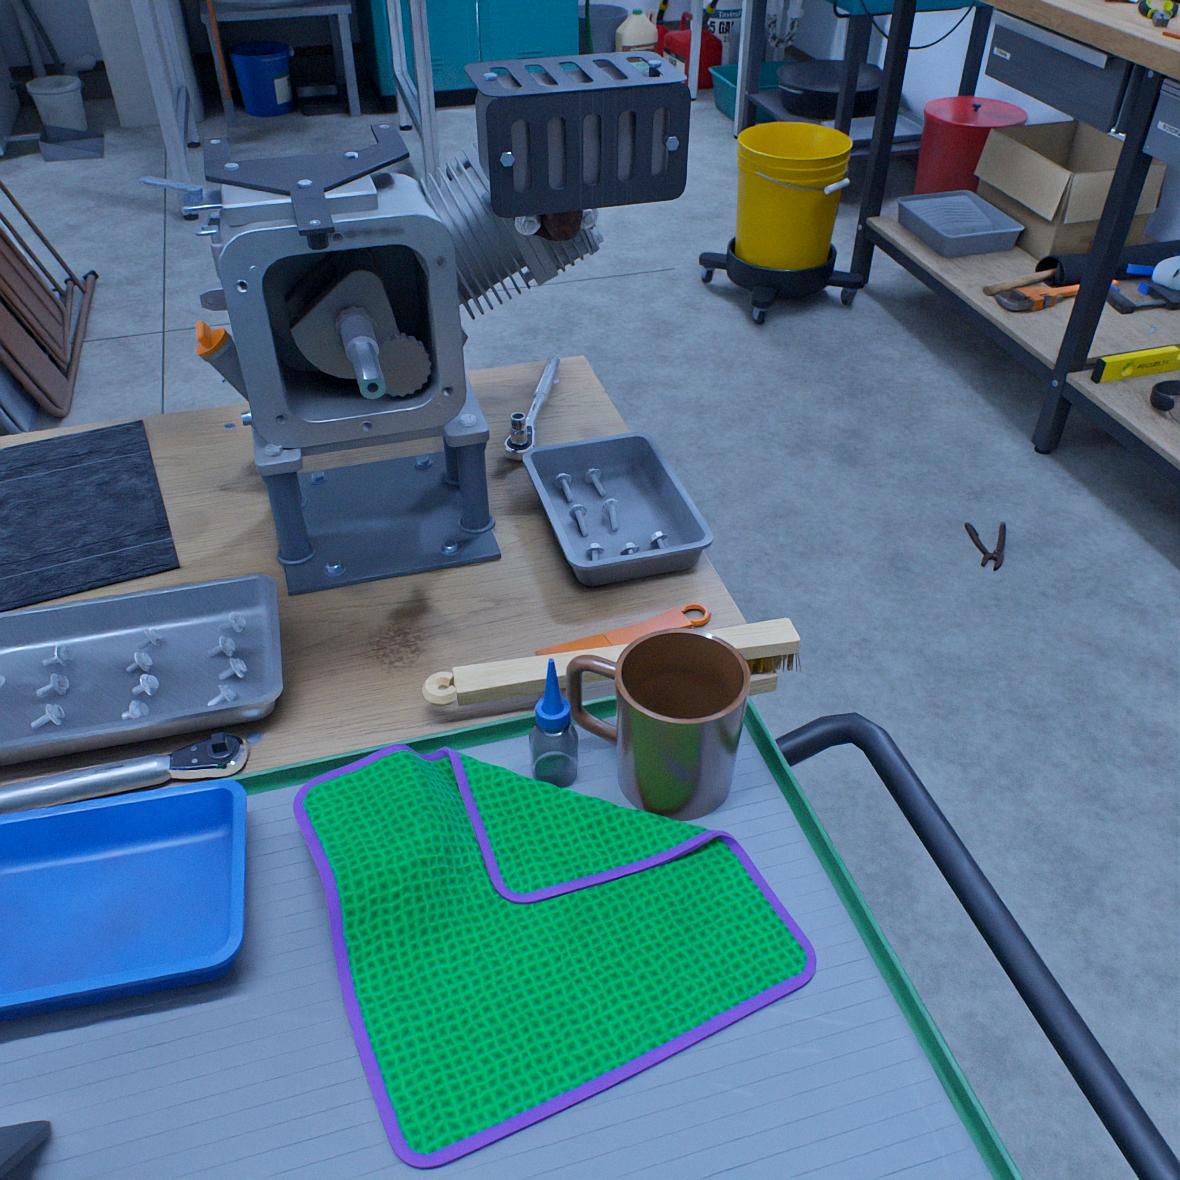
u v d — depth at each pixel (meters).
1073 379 2.395
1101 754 1.846
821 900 0.641
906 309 3.149
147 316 3.103
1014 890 1.638
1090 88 2.169
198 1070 0.561
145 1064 0.564
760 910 0.632
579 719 0.711
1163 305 2.668
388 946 0.605
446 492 1.031
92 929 0.623
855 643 2.057
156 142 4.265
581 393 1.187
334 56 4.809
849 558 2.256
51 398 2.627
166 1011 0.587
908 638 2.068
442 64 4.458
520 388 1.195
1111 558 2.258
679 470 2.505
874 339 3.006
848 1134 0.538
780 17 4.587
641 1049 0.567
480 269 0.845
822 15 4.554
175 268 3.356
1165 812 1.751
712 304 3.172
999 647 2.049
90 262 3.388
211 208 0.819
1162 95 2.001
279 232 0.782
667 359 2.914
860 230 3.152
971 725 1.896
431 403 0.903
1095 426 2.658
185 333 3.023
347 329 0.832
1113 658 2.027
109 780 0.746
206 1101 0.549
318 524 0.992
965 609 2.133
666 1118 0.544
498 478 1.060
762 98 4.056
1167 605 2.144
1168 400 2.246
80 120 4.313
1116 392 2.347
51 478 1.054
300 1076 0.559
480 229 0.834
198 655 0.853
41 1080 0.558
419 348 0.882
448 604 0.916
